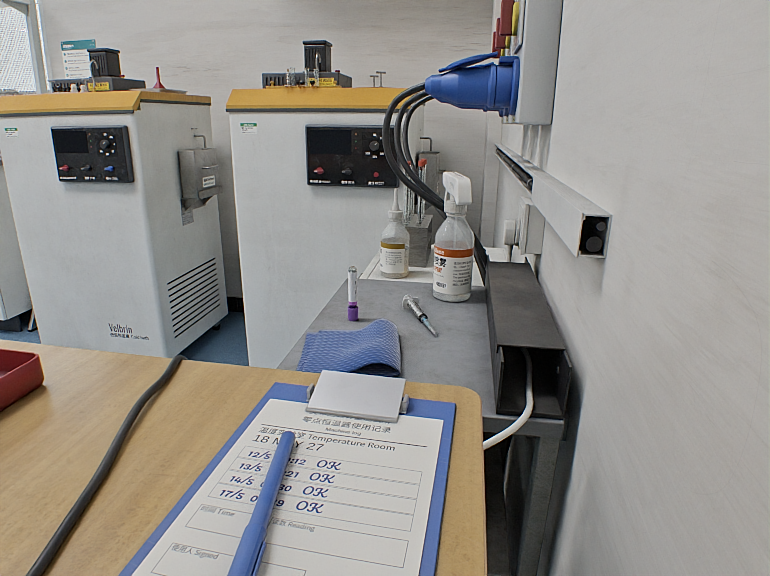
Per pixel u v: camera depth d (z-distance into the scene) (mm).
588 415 465
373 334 650
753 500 197
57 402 408
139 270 1839
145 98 1702
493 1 2011
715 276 245
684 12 293
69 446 352
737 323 222
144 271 1837
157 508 298
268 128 1630
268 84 1893
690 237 276
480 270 938
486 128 2093
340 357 611
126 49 2342
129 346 1960
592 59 526
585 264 516
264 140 1645
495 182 2020
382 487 316
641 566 307
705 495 237
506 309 619
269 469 317
